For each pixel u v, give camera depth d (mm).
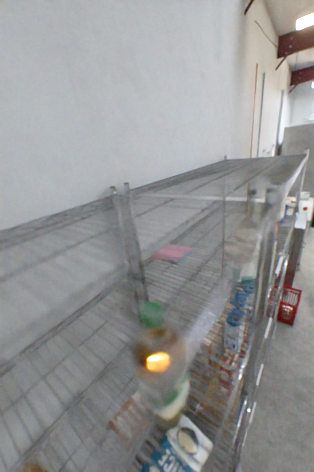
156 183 947
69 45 603
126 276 988
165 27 908
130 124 844
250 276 763
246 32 1662
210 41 1235
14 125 531
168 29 926
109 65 720
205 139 1401
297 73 3581
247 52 1754
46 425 768
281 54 2573
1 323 586
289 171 813
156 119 966
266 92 2478
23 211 583
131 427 116
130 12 750
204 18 1142
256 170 953
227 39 1411
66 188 673
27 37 519
